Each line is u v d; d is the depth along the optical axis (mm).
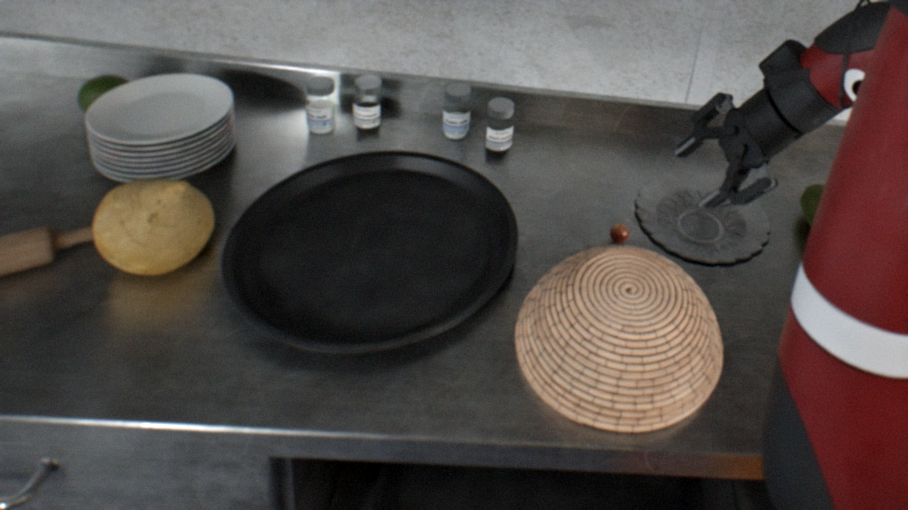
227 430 727
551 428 778
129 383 751
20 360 754
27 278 840
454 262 955
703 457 783
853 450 485
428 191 1066
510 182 1116
